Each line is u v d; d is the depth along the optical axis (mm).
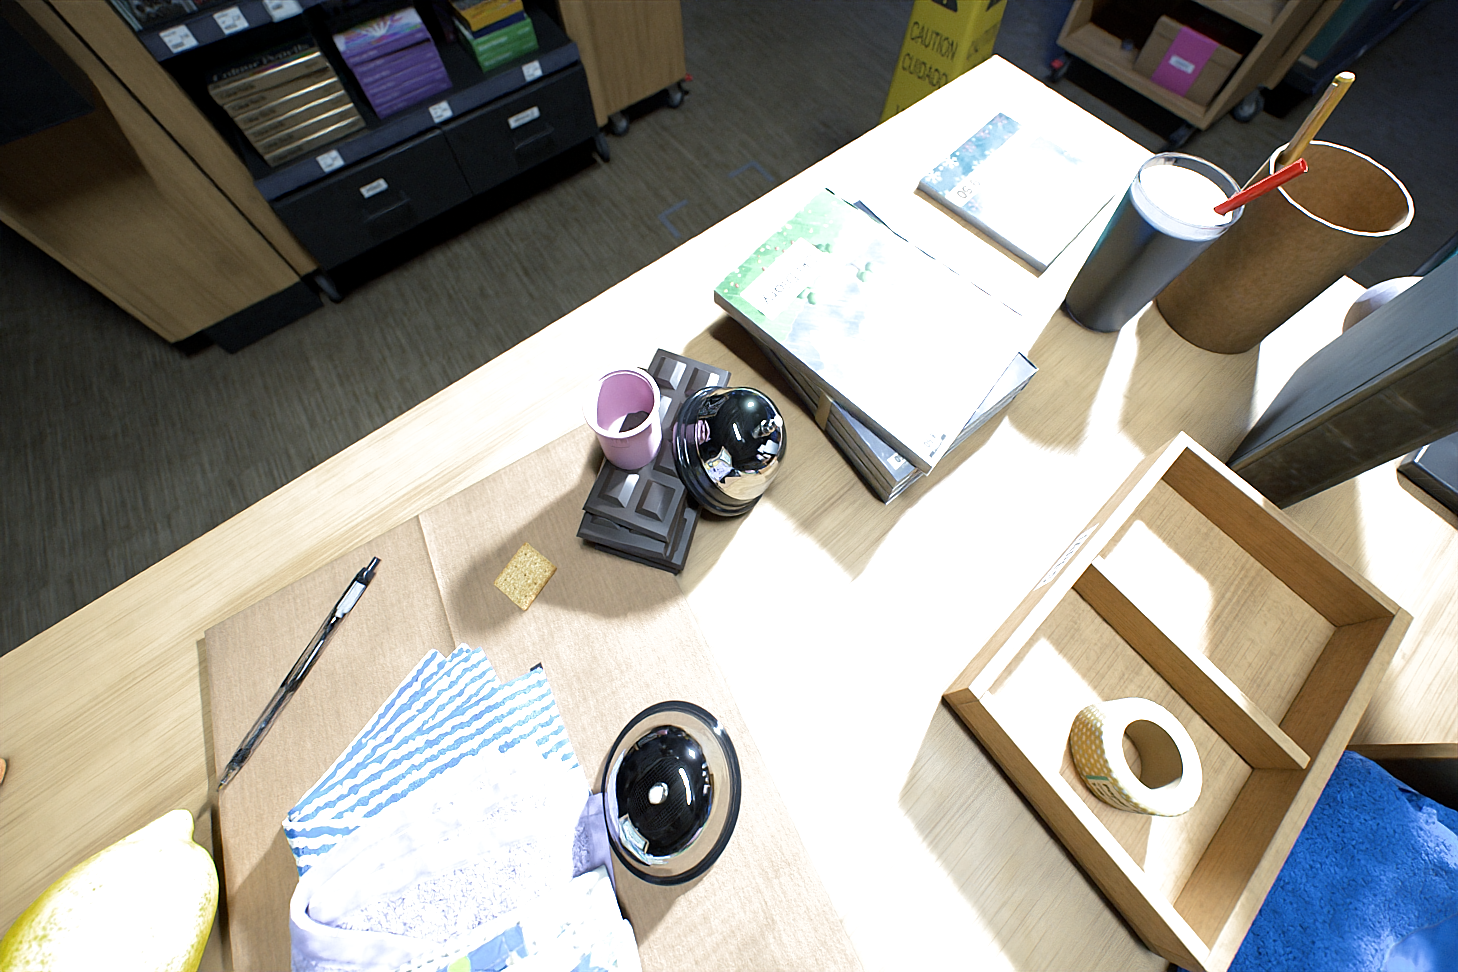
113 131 1000
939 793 289
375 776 273
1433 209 1566
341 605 321
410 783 274
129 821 287
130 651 325
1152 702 272
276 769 293
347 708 306
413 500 366
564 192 1638
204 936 247
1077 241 466
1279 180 312
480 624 325
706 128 1766
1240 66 1558
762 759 292
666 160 1698
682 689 308
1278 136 1718
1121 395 397
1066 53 1791
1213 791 281
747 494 324
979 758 296
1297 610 320
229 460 1248
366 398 1319
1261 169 354
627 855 244
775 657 320
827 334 363
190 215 1148
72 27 911
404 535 350
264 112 1087
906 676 314
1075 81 1858
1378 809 241
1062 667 308
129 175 1051
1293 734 281
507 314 1430
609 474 327
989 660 281
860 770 294
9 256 1544
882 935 263
